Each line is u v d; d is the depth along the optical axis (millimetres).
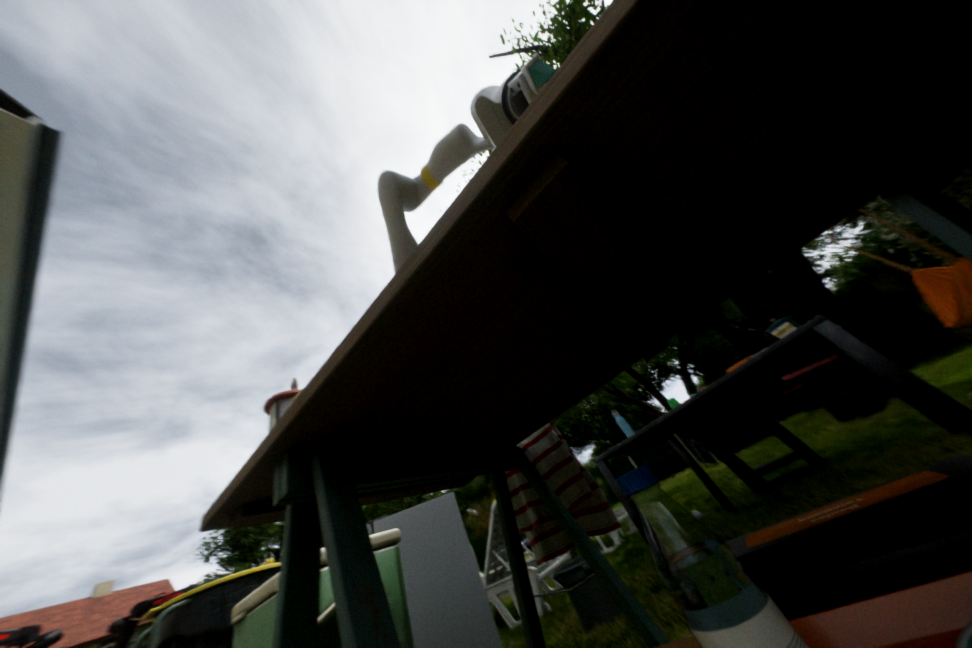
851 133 362
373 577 318
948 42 309
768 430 2458
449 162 664
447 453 620
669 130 256
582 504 765
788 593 341
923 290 2330
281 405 588
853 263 6080
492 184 230
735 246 466
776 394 12991
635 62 204
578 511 763
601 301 393
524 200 238
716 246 442
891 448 1902
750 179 352
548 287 357
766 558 359
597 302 391
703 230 396
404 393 410
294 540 394
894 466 1618
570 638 1536
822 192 445
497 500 758
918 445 1767
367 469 466
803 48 247
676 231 375
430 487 771
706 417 2617
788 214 455
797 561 342
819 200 460
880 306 6290
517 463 749
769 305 4108
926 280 2342
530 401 633
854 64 282
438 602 1187
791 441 2353
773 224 460
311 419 371
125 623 1624
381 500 686
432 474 555
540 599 2241
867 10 244
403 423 478
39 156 3079
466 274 290
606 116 225
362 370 338
